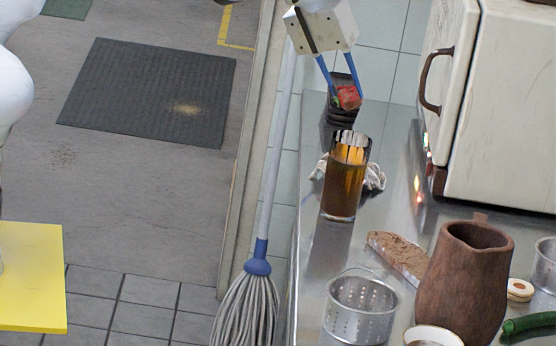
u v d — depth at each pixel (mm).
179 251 3952
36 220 3977
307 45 2505
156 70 5230
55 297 2149
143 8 5892
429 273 1940
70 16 5634
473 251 1872
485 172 2404
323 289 2084
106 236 3961
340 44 2472
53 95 4852
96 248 3886
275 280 3711
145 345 3466
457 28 2351
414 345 1892
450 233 1963
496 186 2414
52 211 4046
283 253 3678
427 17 3406
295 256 2193
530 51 2313
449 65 2379
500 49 2313
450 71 2357
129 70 5180
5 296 2125
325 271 2138
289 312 2637
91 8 5785
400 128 2736
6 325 2054
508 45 2309
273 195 3384
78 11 5707
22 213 4002
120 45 5418
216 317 3449
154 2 5991
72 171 4315
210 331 3581
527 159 2392
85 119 4697
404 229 2320
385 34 3427
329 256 2186
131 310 3611
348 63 2516
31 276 2195
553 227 2425
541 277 2187
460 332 1921
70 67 5125
